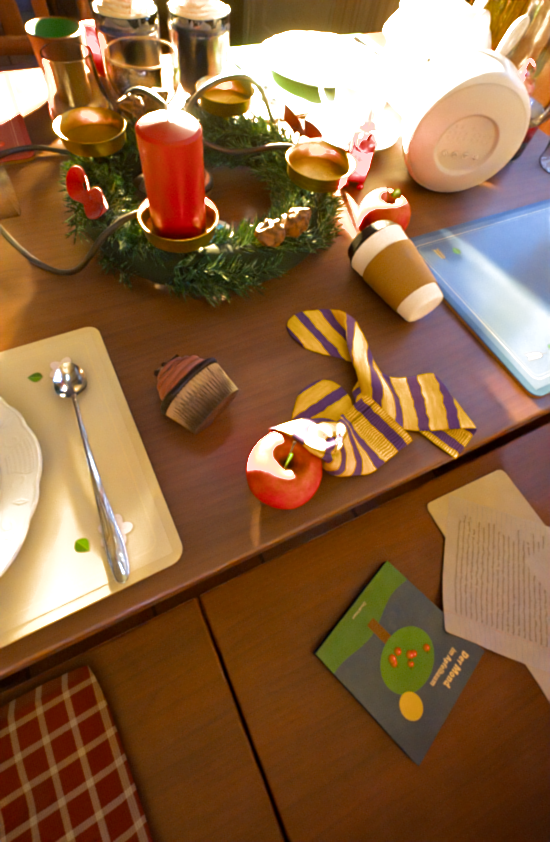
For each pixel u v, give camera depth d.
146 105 0.492
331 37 0.758
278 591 0.574
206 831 0.448
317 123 0.615
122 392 0.369
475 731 0.511
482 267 0.494
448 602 0.574
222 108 0.480
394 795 0.475
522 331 0.446
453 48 0.557
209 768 0.474
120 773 0.448
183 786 0.464
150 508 0.319
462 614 0.568
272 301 0.446
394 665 0.526
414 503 0.654
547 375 0.417
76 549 0.300
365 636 0.540
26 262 0.447
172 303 0.434
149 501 0.322
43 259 0.451
